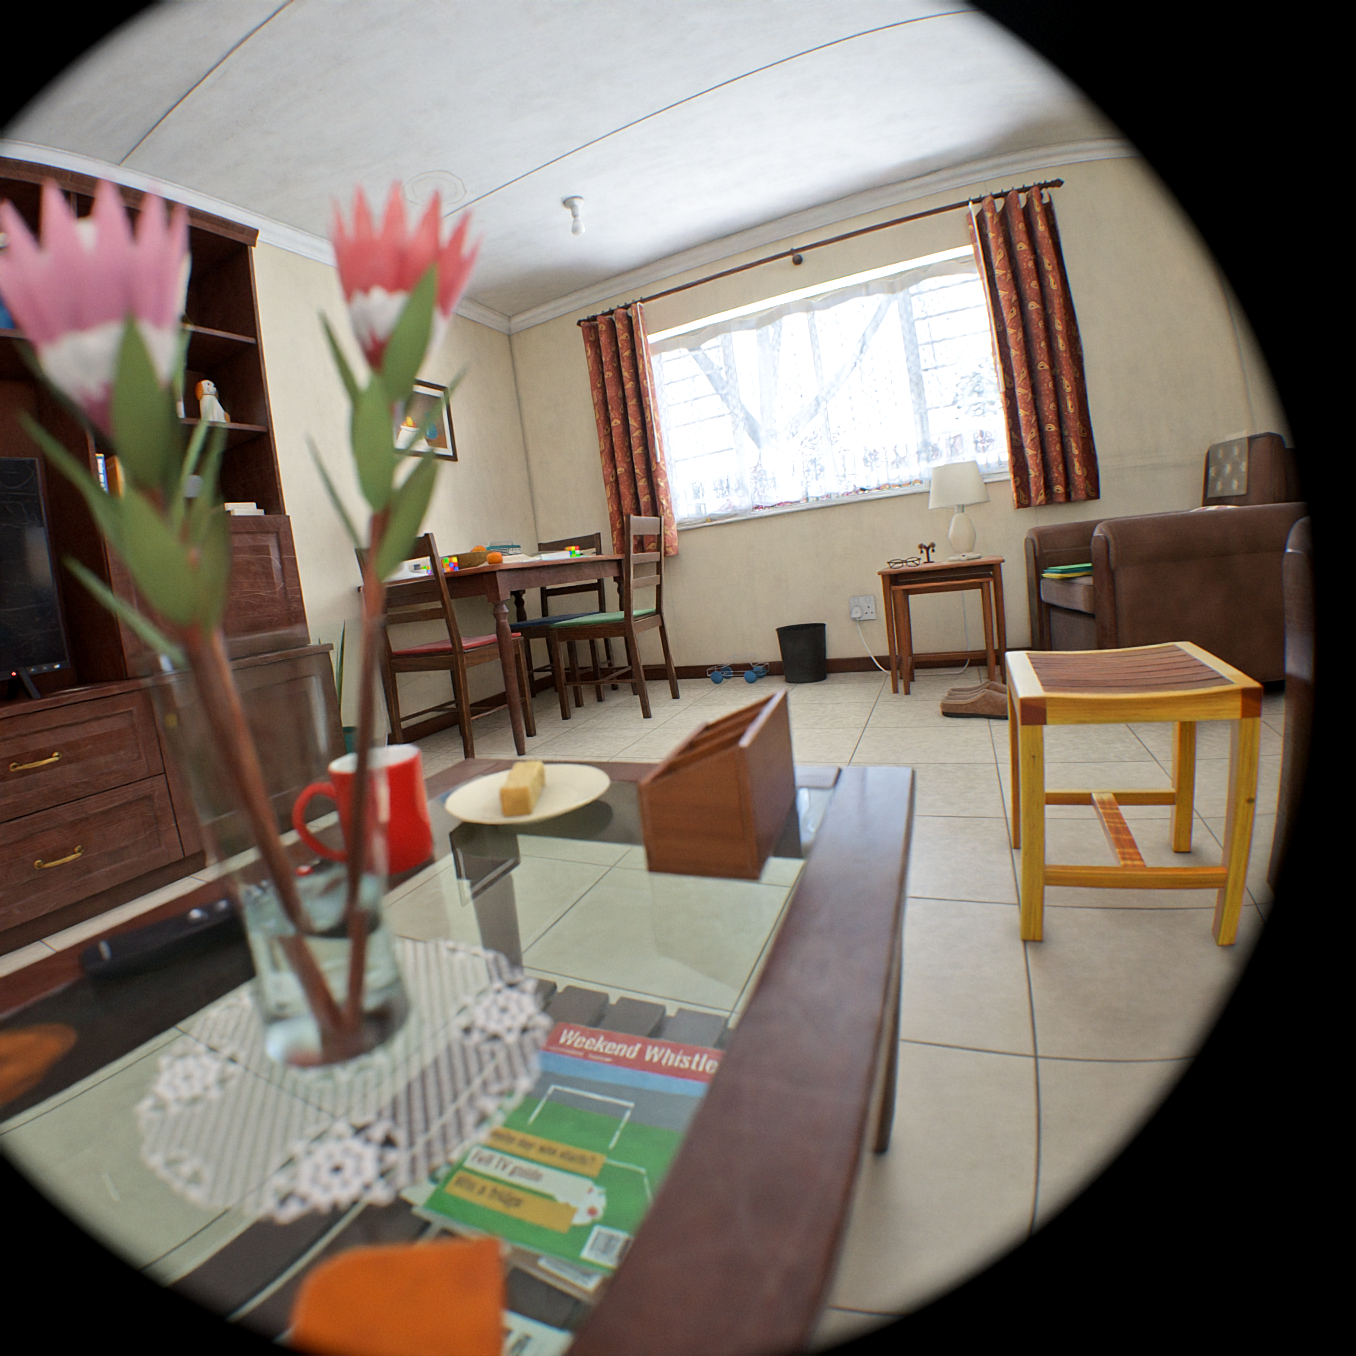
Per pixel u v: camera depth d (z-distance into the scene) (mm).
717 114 2223
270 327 2562
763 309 3280
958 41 1784
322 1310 172
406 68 1812
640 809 486
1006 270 2504
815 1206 203
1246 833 764
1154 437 2475
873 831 501
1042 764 912
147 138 1855
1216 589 1730
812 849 488
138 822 1581
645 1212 214
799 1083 264
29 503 1546
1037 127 2275
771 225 3105
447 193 2544
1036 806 923
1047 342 2614
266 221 2492
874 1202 578
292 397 2644
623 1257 196
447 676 3339
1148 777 1436
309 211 2501
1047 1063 701
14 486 1515
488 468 3755
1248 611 1698
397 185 280
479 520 3651
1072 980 835
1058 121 2202
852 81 2053
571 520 4004
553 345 3886
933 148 2491
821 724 2407
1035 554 2512
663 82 2024
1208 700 782
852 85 2076
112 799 1531
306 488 2683
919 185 2746
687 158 2496
